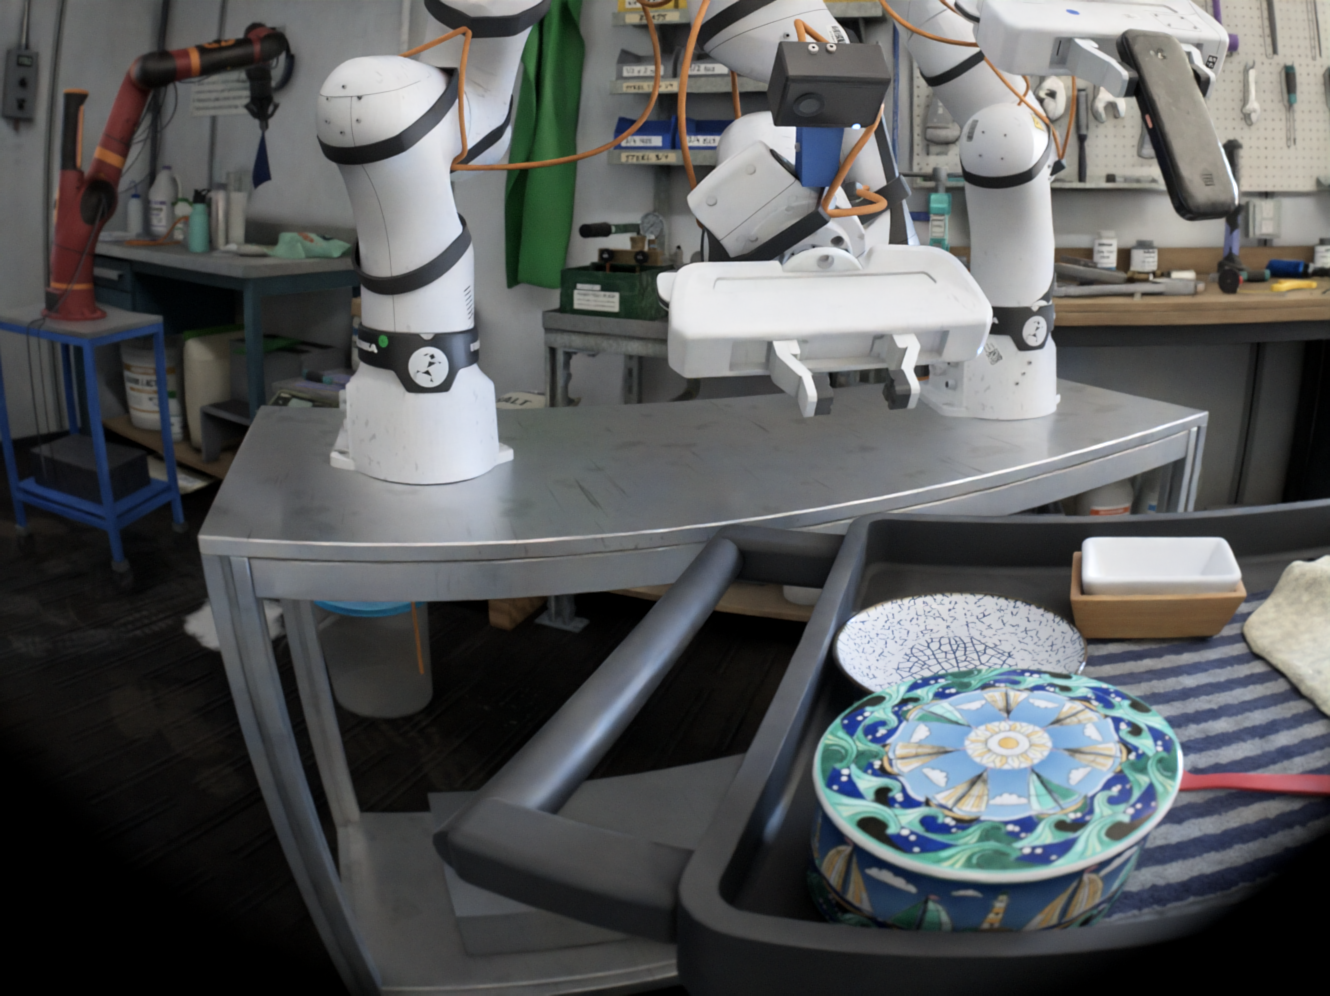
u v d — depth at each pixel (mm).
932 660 429
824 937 178
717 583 536
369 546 553
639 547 628
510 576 592
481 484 718
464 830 244
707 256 681
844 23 2269
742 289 513
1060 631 425
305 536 546
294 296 2839
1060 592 523
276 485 643
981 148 935
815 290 511
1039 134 937
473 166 761
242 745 1113
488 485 717
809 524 682
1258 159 1872
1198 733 302
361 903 664
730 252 566
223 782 979
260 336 2179
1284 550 496
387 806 1044
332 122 660
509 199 2476
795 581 580
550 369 1918
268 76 2403
